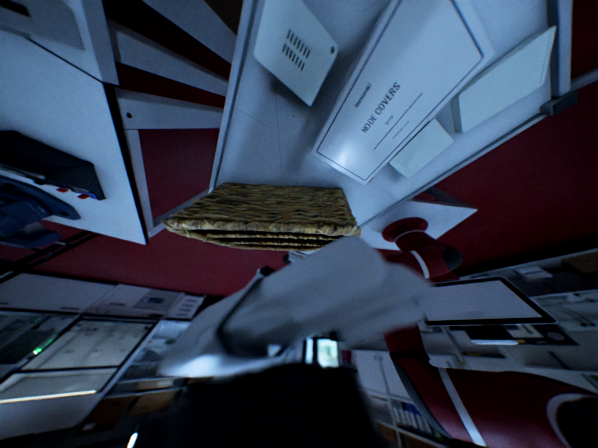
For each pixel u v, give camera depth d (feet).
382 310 0.239
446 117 0.881
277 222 0.760
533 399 0.579
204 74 1.172
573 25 1.788
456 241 5.635
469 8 0.449
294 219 0.786
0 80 0.693
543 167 3.230
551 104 0.793
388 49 0.514
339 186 1.285
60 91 0.721
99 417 7.979
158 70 0.886
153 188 3.828
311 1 0.585
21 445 7.027
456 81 0.574
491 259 6.803
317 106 0.848
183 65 0.993
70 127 0.845
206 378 11.182
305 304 0.273
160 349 10.762
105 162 1.011
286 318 0.284
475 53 0.518
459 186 3.652
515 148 2.923
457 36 0.490
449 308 1.363
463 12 0.454
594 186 3.599
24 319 8.514
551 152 2.975
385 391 7.742
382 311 0.242
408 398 7.025
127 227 1.607
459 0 0.438
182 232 0.871
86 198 1.277
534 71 0.683
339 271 0.311
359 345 11.101
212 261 7.398
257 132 0.958
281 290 0.353
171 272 8.719
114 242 6.042
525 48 0.629
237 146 1.030
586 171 3.290
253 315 0.269
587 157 3.045
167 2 0.728
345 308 0.249
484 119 0.831
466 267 7.562
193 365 0.294
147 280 10.004
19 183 1.128
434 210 2.020
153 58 0.831
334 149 0.785
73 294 8.978
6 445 6.352
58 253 3.547
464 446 5.590
